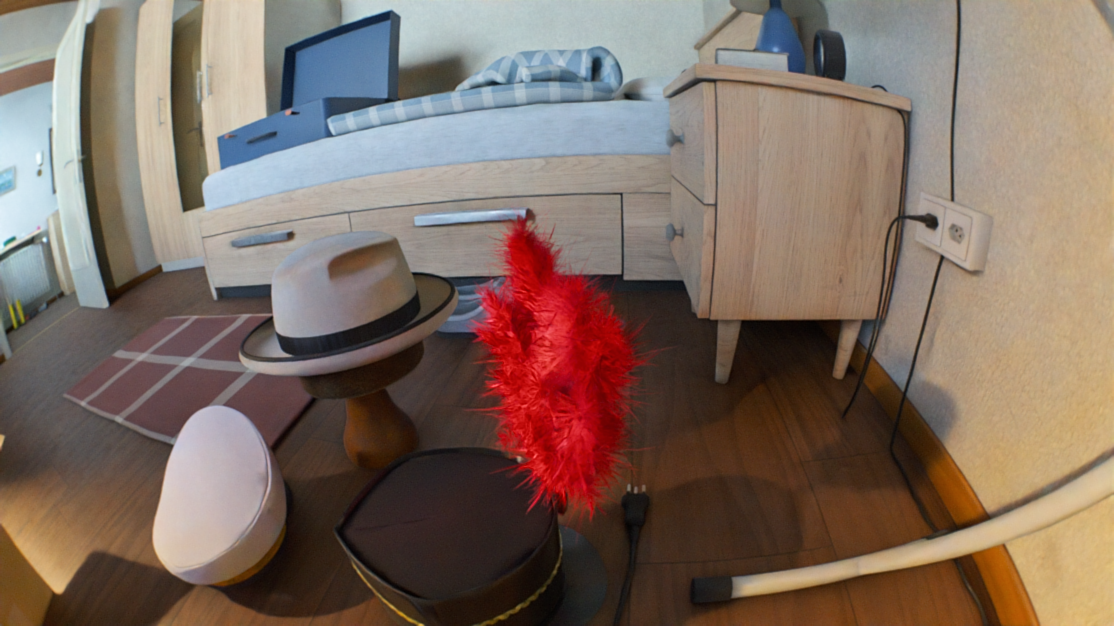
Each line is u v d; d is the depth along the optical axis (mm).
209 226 1221
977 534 163
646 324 965
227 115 1565
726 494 496
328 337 450
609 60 1086
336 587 377
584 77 1153
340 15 1941
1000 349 312
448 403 726
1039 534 173
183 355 909
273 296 450
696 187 628
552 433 274
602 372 252
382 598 291
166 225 1886
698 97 547
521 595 294
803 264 589
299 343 447
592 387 242
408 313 524
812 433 574
